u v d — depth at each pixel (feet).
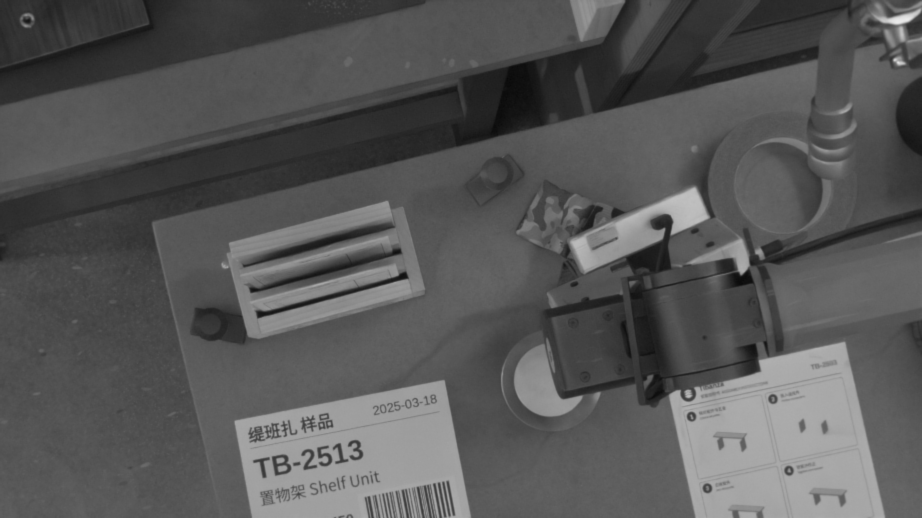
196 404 4.141
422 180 4.195
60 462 6.653
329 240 3.902
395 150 6.776
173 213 6.739
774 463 4.155
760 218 4.204
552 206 4.192
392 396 4.149
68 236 6.724
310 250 3.796
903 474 4.160
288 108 4.137
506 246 4.186
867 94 4.234
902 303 3.007
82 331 6.695
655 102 4.222
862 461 4.160
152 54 4.128
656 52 4.040
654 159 4.210
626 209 4.199
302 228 3.726
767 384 4.170
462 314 4.171
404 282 3.938
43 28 4.068
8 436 6.657
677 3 3.469
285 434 4.136
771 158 4.216
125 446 6.663
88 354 6.688
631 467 4.149
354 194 4.189
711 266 3.039
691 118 4.220
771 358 4.174
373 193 4.190
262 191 6.753
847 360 4.179
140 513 6.643
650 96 4.800
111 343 6.694
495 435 4.149
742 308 3.022
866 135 4.225
